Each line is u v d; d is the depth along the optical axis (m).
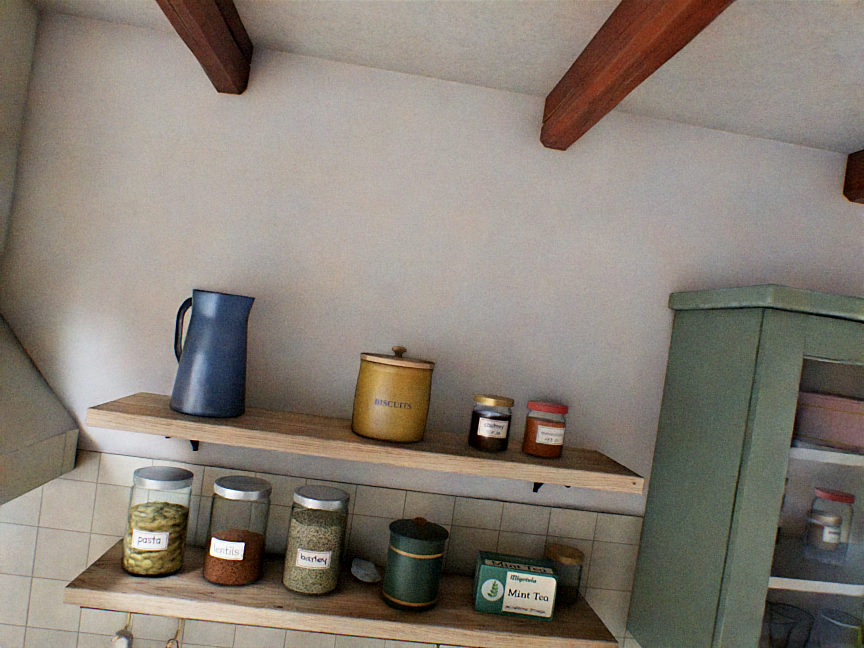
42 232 1.158
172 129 1.175
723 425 1.031
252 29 1.109
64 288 1.164
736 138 1.278
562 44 1.005
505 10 0.924
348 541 1.210
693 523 1.077
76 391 1.170
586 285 1.256
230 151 1.186
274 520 1.196
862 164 1.255
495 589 1.077
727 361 1.046
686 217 1.272
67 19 1.154
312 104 1.198
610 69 0.875
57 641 1.163
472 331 1.237
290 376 1.207
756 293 0.960
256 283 1.197
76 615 1.166
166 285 1.181
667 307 1.273
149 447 1.185
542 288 1.248
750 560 0.957
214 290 1.190
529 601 1.076
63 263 1.162
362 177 1.210
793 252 1.295
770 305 0.937
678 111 1.206
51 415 1.099
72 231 1.163
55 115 1.155
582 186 1.251
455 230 1.229
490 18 0.954
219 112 1.183
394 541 1.057
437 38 1.045
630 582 1.265
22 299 1.157
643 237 1.265
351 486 1.208
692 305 1.154
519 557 1.140
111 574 1.011
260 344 1.200
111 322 1.173
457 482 1.241
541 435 1.067
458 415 1.239
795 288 0.935
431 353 1.231
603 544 1.258
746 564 0.957
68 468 1.134
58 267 1.162
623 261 1.262
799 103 1.092
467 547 1.232
